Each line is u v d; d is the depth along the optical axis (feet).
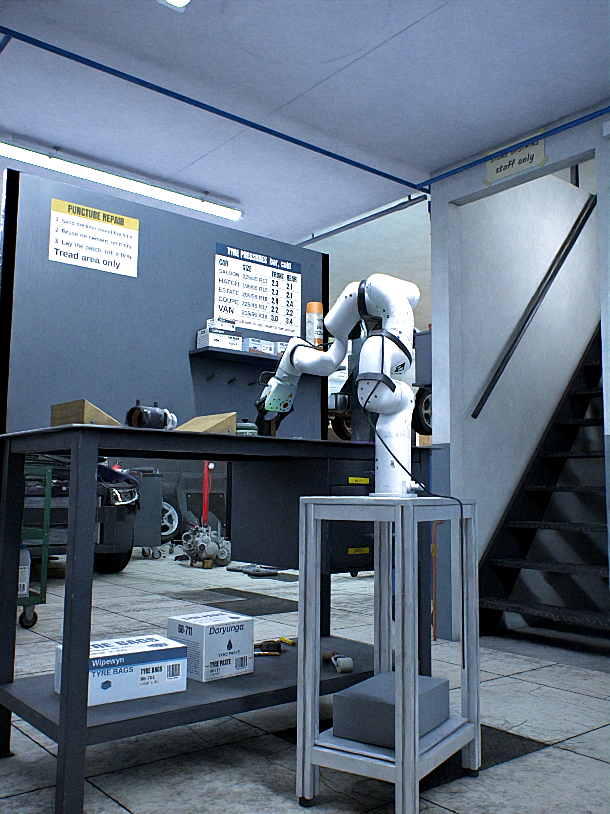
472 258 13.791
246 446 6.893
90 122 11.950
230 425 7.451
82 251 7.999
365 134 12.257
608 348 10.776
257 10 9.109
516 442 14.198
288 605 16.253
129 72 10.499
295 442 7.258
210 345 8.519
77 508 5.830
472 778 6.543
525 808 5.935
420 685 6.435
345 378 29.472
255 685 7.024
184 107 11.448
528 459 14.397
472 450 13.355
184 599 16.881
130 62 10.252
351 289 7.016
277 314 9.598
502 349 14.150
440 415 13.098
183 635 7.388
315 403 9.888
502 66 10.254
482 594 13.052
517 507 13.884
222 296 9.086
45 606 15.690
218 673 7.240
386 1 8.916
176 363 8.618
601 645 12.287
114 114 11.686
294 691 7.017
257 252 9.480
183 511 34.311
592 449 15.870
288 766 6.781
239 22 9.347
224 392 9.001
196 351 8.599
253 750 7.186
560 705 8.809
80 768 5.685
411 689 5.541
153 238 8.558
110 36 9.665
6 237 7.508
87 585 5.831
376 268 34.645
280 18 9.259
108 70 9.966
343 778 6.512
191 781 6.410
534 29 9.426
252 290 9.378
